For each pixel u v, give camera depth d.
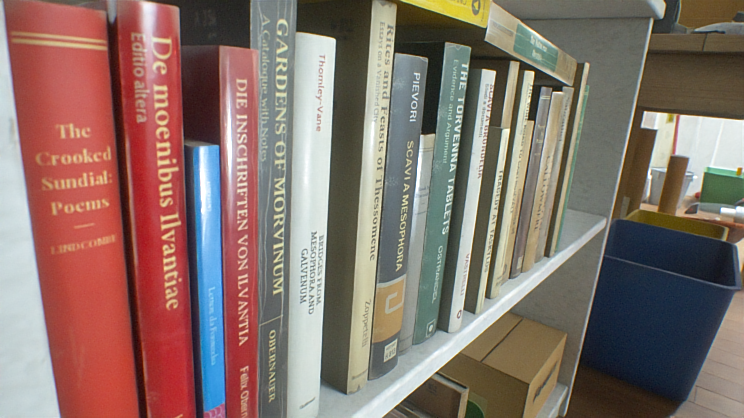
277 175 0.200
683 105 0.796
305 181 0.217
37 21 0.119
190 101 0.174
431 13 0.262
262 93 0.184
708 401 0.974
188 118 0.177
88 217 0.140
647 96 0.830
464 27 0.308
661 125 3.090
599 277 1.008
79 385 0.150
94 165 0.139
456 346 0.369
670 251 1.239
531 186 0.465
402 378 0.311
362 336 0.282
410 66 0.254
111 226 0.148
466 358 0.751
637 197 1.694
